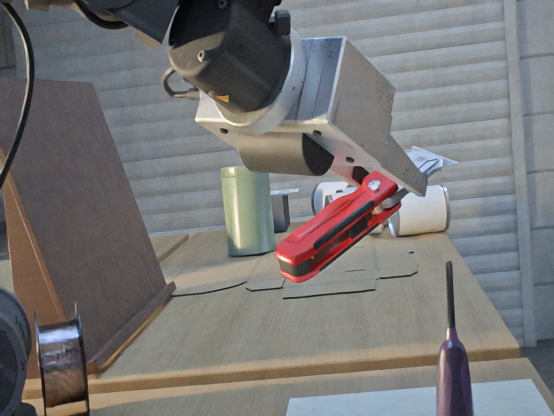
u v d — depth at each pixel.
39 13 4.162
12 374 0.479
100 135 1.366
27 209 0.999
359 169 0.711
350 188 1.903
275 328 1.135
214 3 0.522
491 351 0.938
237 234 1.709
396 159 0.653
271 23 0.540
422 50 3.973
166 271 1.651
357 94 0.559
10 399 0.481
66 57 4.160
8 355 0.478
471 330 1.015
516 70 3.883
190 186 4.123
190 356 1.051
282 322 1.163
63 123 1.219
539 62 3.955
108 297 1.154
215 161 4.099
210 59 0.511
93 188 1.247
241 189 1.701
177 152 4.127
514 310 3.989
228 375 0.973
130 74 4.129
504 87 3.932
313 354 0.996
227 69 0.518
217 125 0.604
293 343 1.053
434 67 3.964
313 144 0.574
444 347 0.677
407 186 0.675
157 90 4.111
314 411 0.808
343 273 1.425
